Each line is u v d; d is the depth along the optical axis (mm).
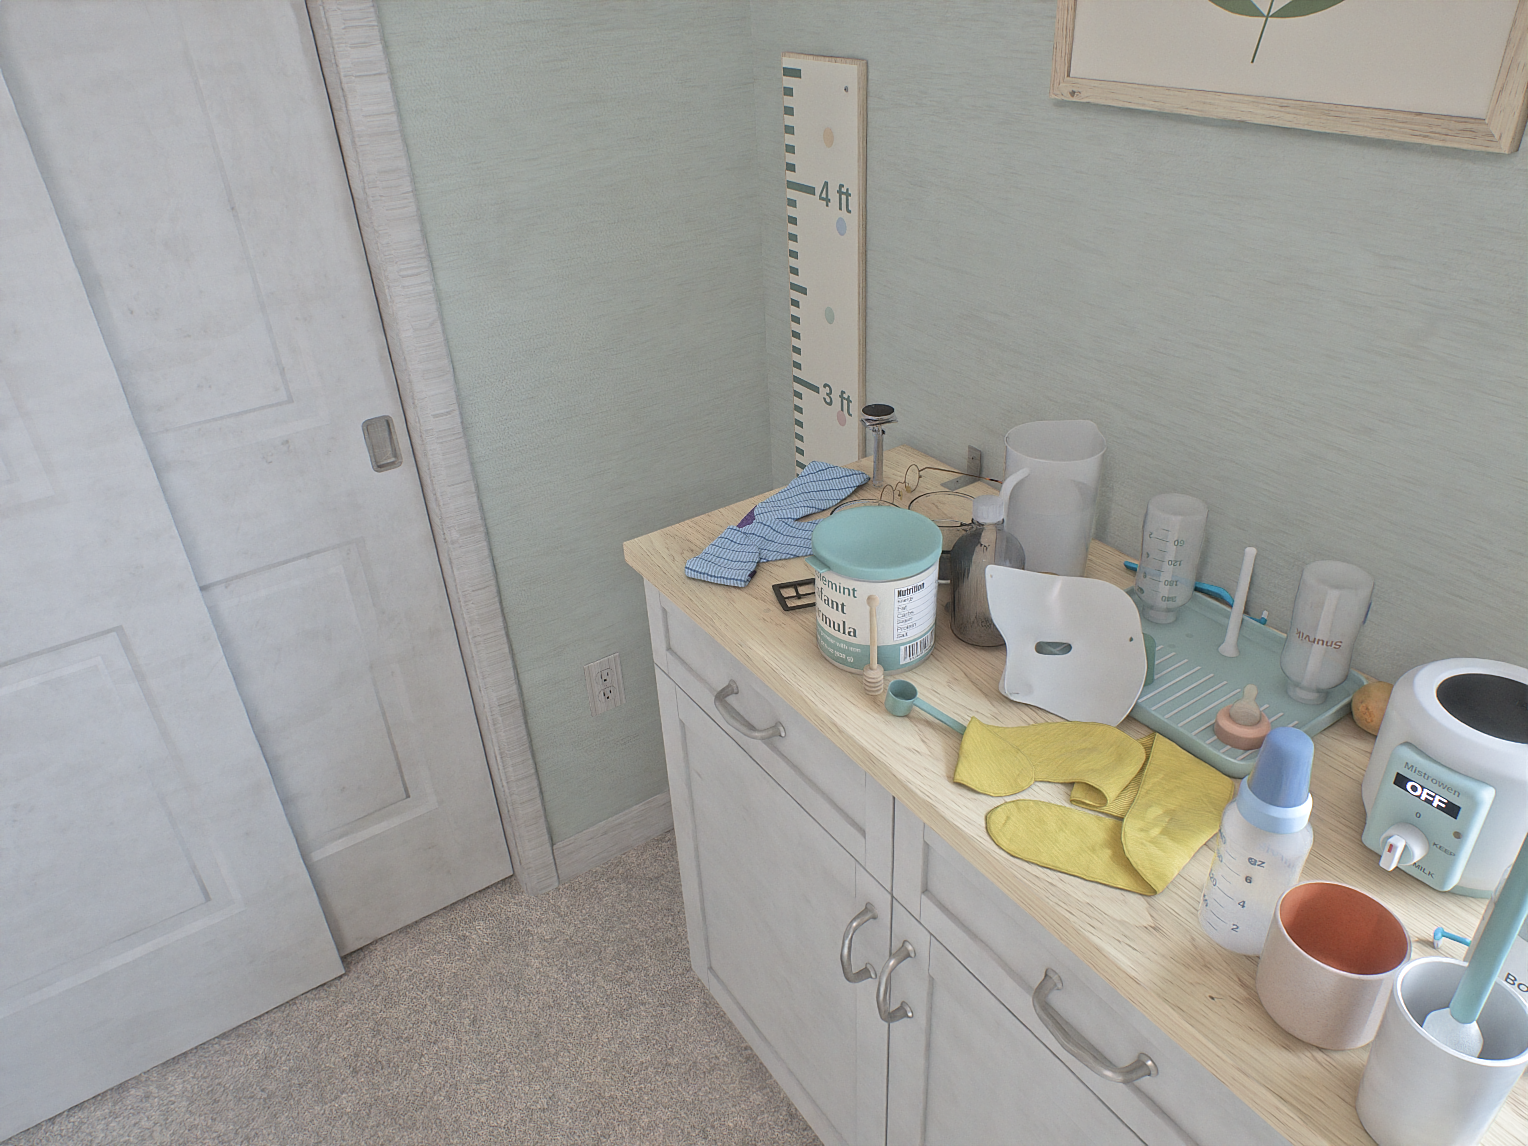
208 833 1628
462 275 1474
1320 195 949
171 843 1598
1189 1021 734
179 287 1337
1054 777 941
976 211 1304
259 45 1277
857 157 1437
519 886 2049
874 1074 1263
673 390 1743
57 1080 1654
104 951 1617
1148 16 1018
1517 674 816
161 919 1641
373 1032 1792
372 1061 1746
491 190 1448
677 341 1709
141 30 1211
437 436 1536
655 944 1918
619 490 1766
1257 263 1020
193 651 1494
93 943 1595
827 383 1672
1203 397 1119
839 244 1531
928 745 989
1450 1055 588
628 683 1952
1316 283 978
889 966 1068
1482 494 917
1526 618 920
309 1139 1637
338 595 1625
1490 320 868
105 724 1471
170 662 1483
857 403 1622
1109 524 1289
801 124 1514
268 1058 1759
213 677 1526
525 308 1544
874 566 1015
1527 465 880
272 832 1683
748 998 1588
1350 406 990
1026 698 1028
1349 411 992
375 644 1702
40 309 1231
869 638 1056
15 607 1346
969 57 1234
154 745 1528
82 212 1250
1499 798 751
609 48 1457
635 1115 1645
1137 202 1109
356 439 1539
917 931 1054
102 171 1244
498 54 1381
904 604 1038
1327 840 867
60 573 1358
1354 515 1021
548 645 1816
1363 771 933
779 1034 1524
